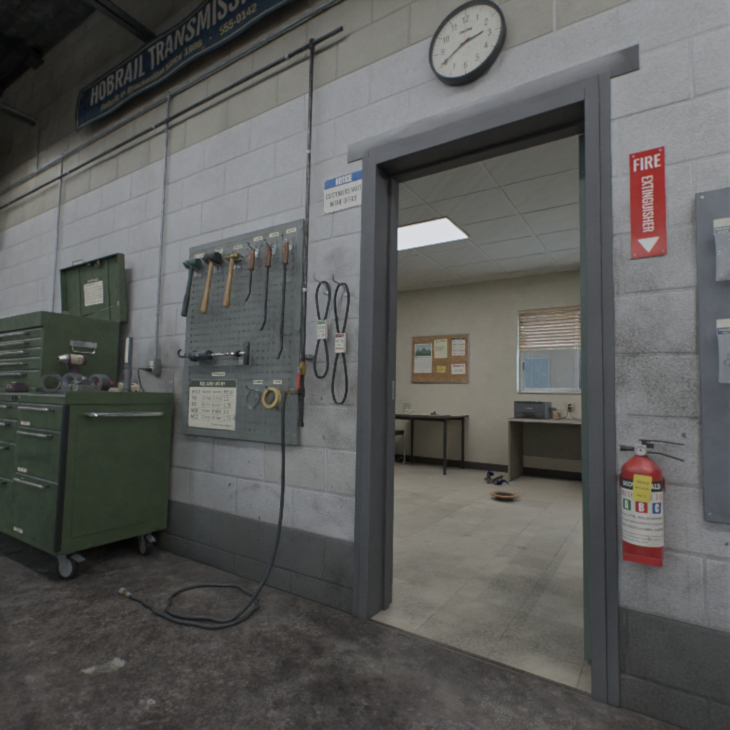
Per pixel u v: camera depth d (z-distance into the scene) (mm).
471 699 1456
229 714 1365
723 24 1407
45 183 3921
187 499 2679
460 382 6378
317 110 2313
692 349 1395
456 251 5043
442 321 6609
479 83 1838
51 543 2253
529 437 5795
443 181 3418
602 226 1548
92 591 2181
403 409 6210
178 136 2972
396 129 2036
